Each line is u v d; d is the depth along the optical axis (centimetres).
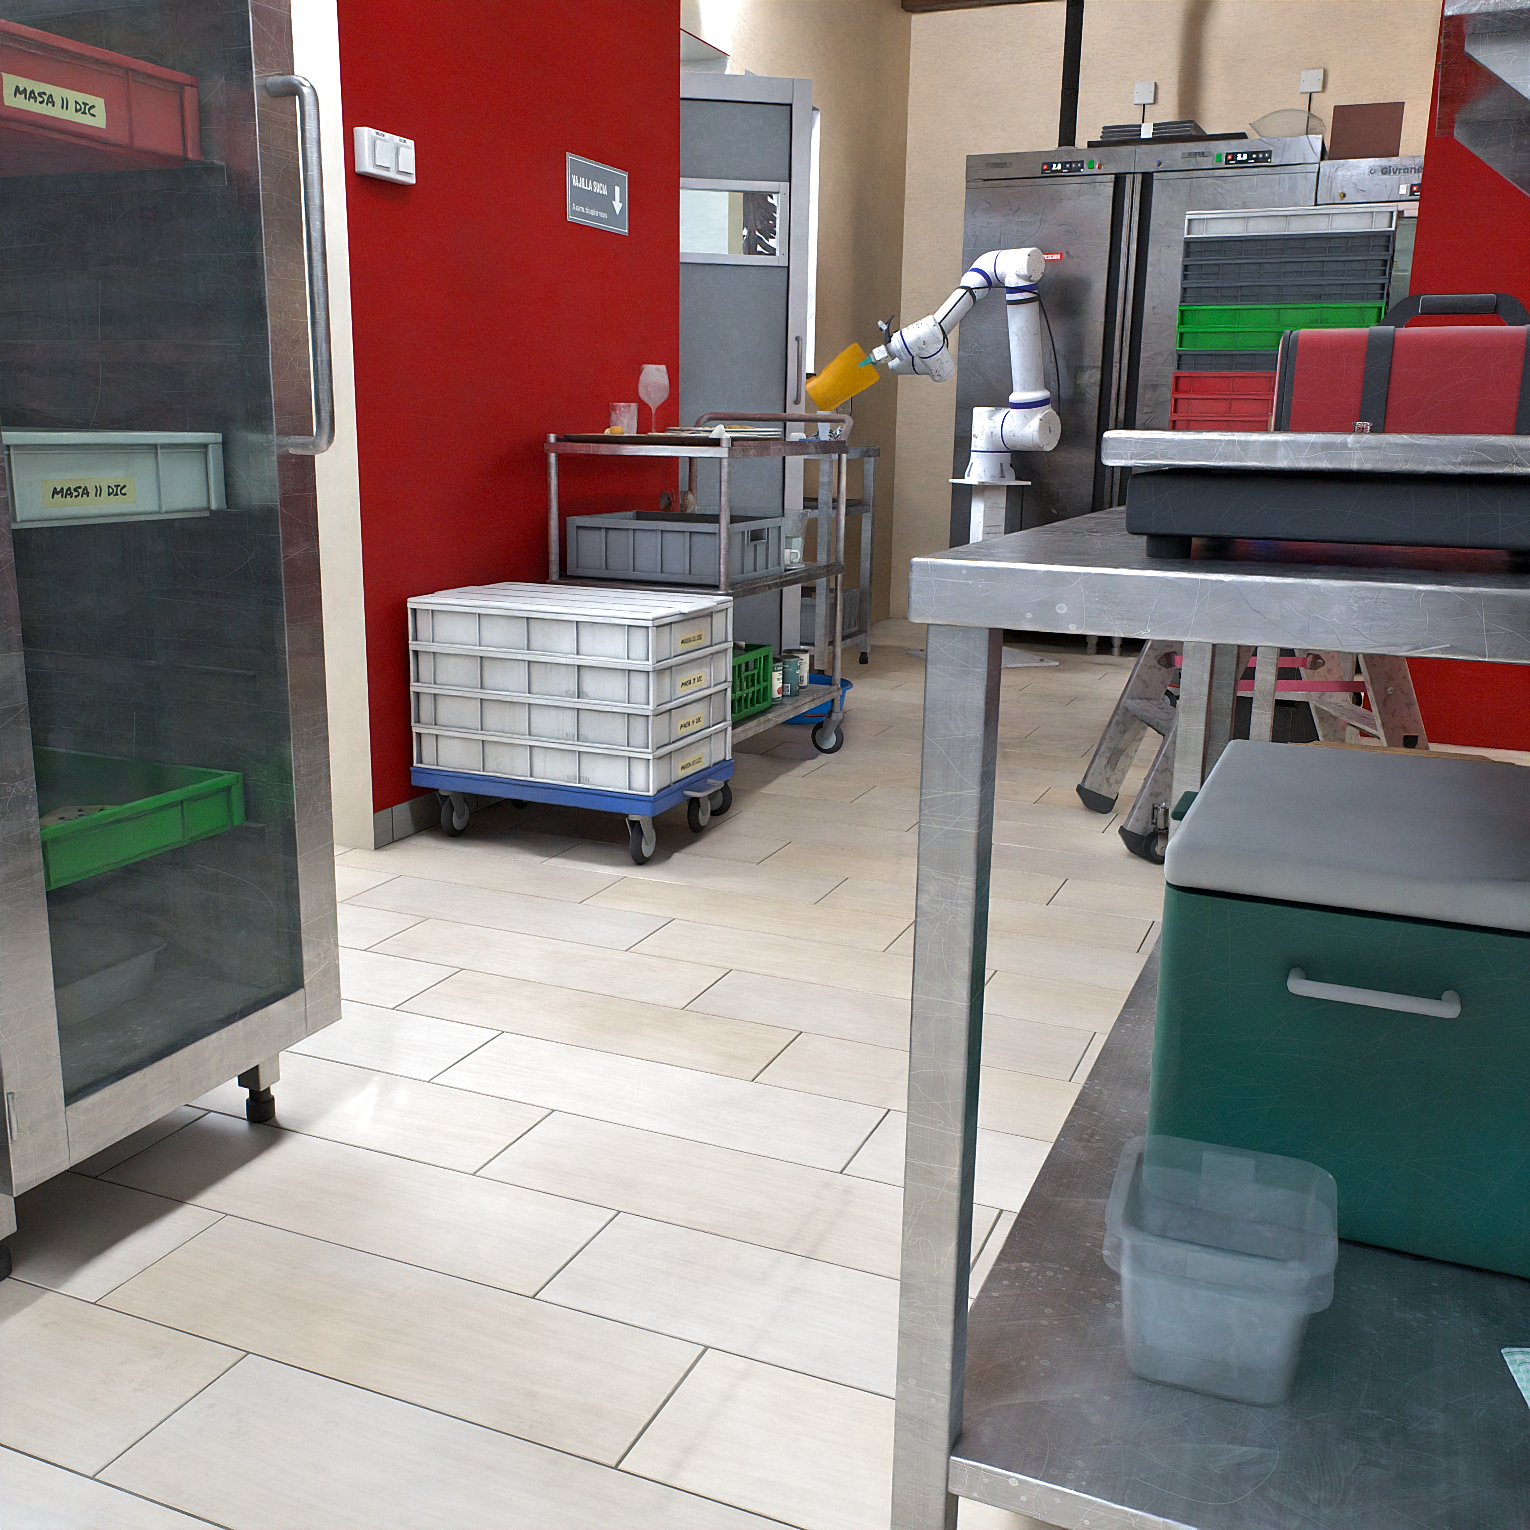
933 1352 101.9
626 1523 130.1
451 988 249.9
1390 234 439.8
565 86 367.8
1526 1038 122.7
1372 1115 128.8
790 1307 161.9
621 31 389.7
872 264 665.2
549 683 314.5
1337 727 367.8
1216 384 467.2
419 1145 196.1
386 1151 194.4
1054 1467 102.8
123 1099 166.0
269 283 173.9
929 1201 99.8
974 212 607.0
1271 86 627.8
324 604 320.2
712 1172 190.4
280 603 181.8
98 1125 163.1
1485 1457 104.9
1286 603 82.6
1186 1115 135.3
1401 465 84.5
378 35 302.6
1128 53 646.8
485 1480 135.0
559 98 365.9
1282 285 454.2
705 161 464.4
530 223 359.6
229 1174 188.0
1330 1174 131.2
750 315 476.9
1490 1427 108.0
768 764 417.0
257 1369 150.1
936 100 682.1
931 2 658.5
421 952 266.3
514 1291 164.0
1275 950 129.2
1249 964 130.3
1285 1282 125.5
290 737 185.3
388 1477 135.2
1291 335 210.0
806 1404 146.1
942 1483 103.7
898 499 725.7
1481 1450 105.6
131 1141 196.1
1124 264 588.4
